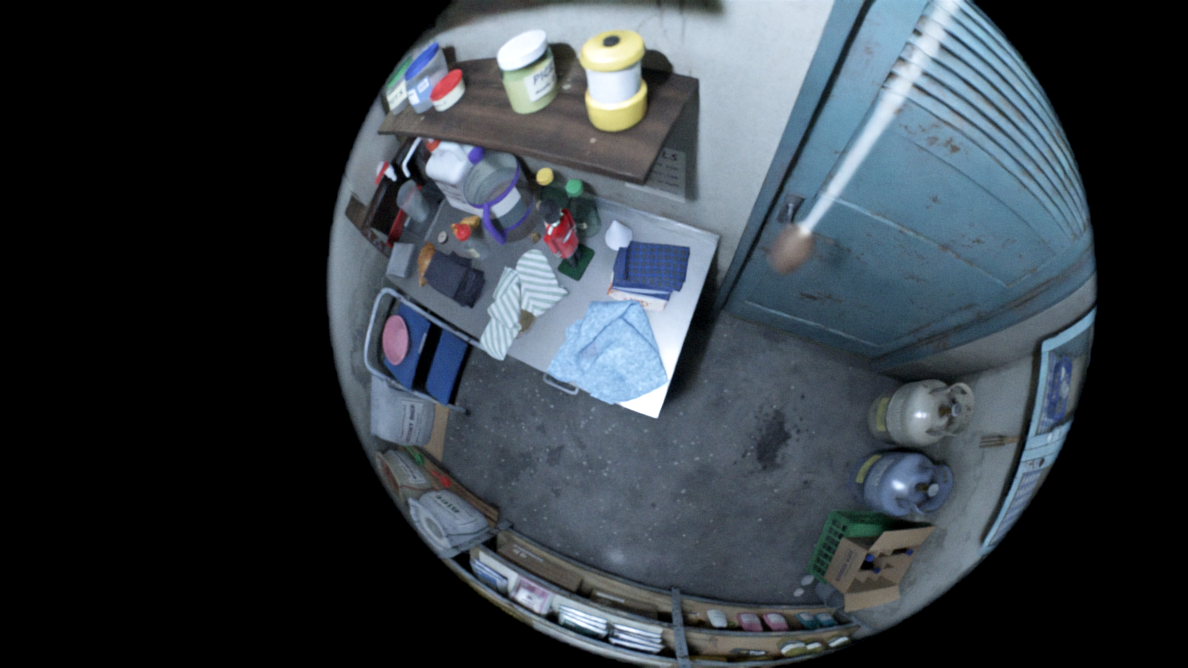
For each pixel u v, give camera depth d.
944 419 1.270
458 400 1.522
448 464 1.390
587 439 1.568
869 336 1.549
